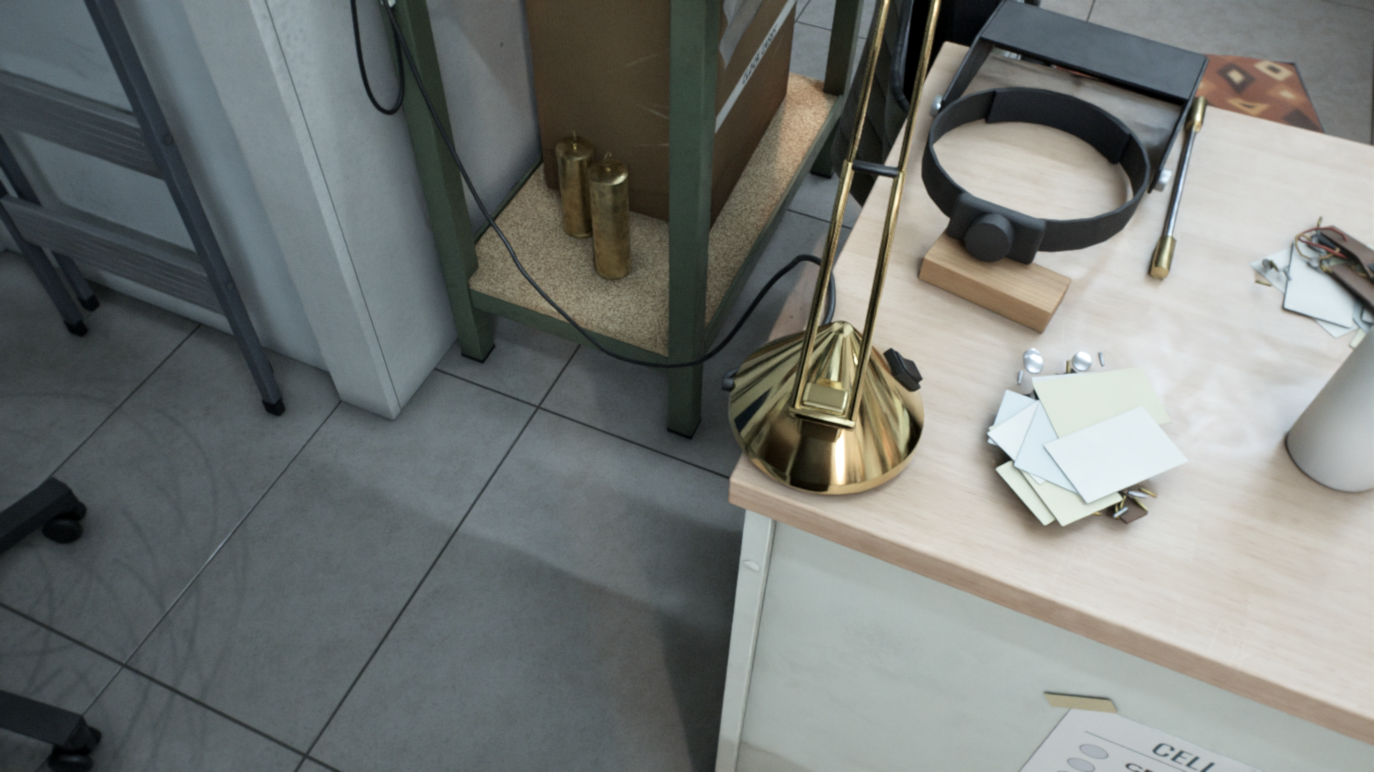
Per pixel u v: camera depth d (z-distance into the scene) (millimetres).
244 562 1445
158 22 1189
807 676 833
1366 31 2309
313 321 1471
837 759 934
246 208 1402
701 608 1408
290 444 1572
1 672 1340
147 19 1194
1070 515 603
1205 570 597
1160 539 610
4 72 1405
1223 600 585
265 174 1252
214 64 1137
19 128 1318
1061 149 836
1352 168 825
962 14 995
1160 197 801
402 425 1596
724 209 1639
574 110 1521
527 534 1478
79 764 1231
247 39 1084
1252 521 618
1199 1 2379
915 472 637
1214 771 679
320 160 1228
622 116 1494
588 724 1306
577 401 1629
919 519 616
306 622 1389
